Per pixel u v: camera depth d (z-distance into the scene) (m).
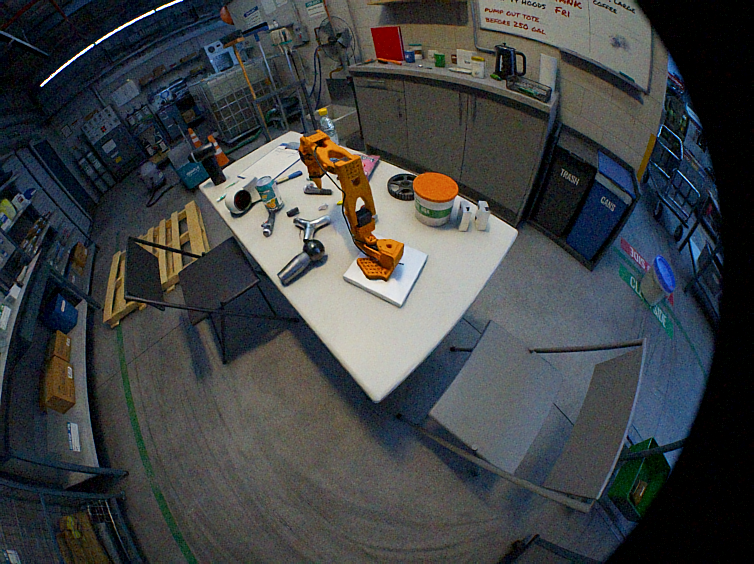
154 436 1.135
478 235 0.533
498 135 0.963
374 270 0.537
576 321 0.744
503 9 0.558
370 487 0.747
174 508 0.820
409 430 0.857
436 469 0.699
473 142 1.151
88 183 4.641
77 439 0.917
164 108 4.577
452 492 0.599
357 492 0.748
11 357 0.718
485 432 0.454
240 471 0.931
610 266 0.732
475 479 0.592
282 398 1.132
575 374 0.606
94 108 3.998
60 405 1.056
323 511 0.724
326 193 0.801
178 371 1.390
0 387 0.531
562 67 0.514
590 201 0.677
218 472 0.944
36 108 2.909
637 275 0.536
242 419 1.110
